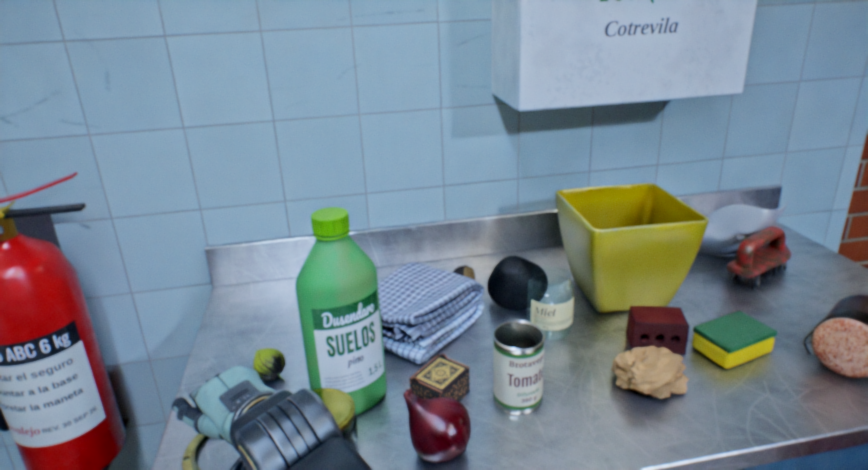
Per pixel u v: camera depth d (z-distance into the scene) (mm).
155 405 1198
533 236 1205
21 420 965
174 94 989
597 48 931
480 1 1029
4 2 895
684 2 931
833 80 1224
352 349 731
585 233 921
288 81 1016
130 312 1115
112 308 1105
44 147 980
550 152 1160
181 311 1134
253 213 1090
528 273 976
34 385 944
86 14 922
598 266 916
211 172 1048
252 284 1116
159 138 1010
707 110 1193
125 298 1103
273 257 1113
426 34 1032
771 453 704
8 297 891
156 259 1087
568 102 955
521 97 937
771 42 1165
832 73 1217
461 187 1151
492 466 685
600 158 1186
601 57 938
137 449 1227
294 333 957
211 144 1030
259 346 926
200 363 890
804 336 900
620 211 1081
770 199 1285
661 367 761
